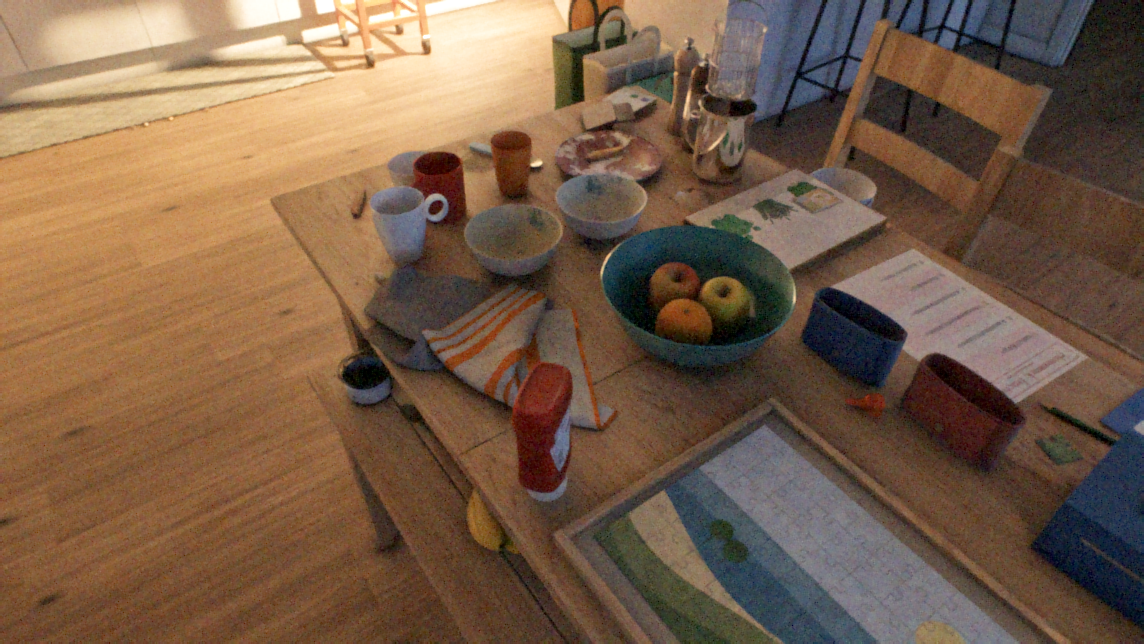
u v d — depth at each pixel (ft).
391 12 13.012
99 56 10.602
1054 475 2.769
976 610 2.331
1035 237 8.239
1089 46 12.631
